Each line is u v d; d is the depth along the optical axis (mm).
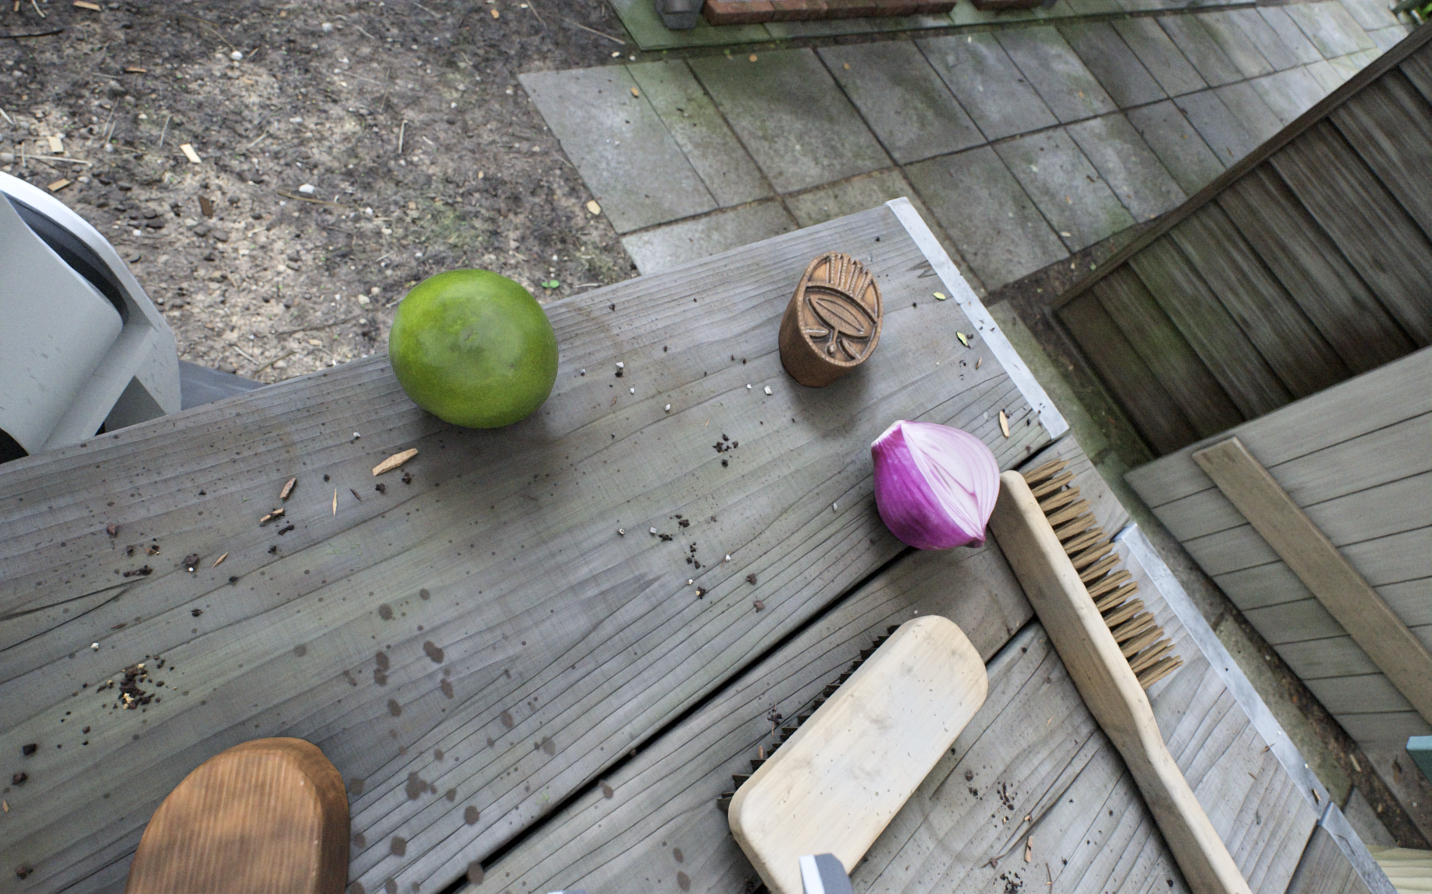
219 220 1103
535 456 326
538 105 1472
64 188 1029
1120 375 1843
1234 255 1538
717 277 418
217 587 256
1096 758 390
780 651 340
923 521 347
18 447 388
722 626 331
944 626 330
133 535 252
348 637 267
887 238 499
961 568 405
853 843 270
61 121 1063
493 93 1434
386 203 1234
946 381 464
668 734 304
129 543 250
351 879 239
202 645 247
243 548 264
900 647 316
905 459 353
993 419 469
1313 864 426
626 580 320
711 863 287
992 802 352
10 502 241
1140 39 3063
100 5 1165
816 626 352
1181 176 2667
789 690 332
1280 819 430
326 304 1119
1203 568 1733
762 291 428
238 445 277
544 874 262
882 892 311
